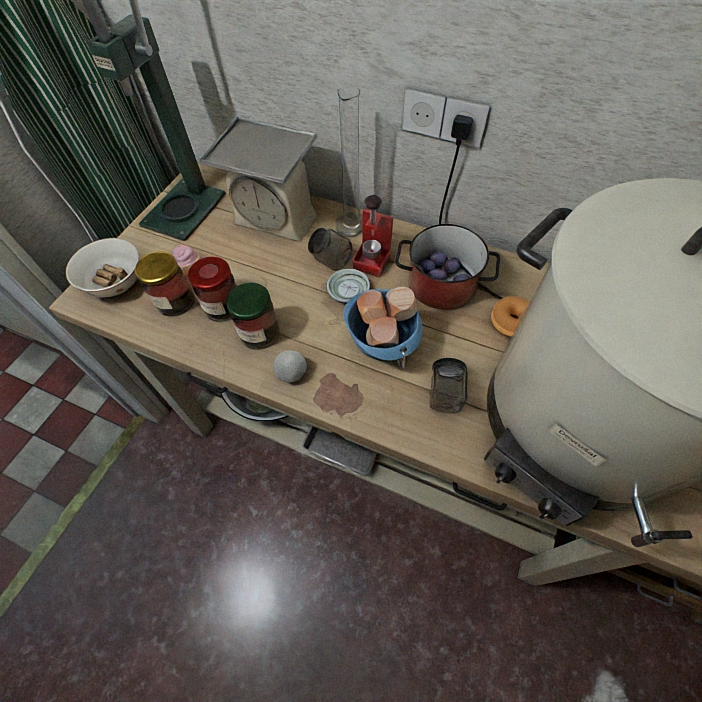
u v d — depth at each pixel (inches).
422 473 59.76
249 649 55.14
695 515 29.53
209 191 46.70
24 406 73.08
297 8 33.41
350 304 35.00
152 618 57.07
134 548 61.46
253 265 41.81
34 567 60.35
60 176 41.00
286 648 55.12
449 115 34.76
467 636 55.41
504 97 32.43
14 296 45.44
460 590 58.04
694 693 52.09
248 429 64.03
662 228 20.88
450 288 35.93
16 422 71.62
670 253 20.00
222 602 57.85
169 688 53.28
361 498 64.36
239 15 35.66
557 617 56.27
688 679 52.78
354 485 65.35
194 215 44.83
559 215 25.59
